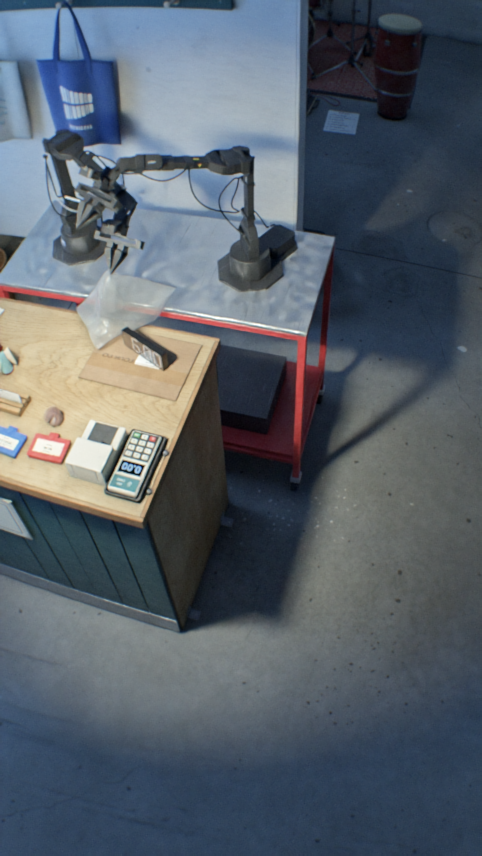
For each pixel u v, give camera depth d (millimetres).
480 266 3622
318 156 4264
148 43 2333
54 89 2513
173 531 2065
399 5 5491
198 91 2454
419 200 3979
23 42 2428
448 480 2823
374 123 4537
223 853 1931
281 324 2140
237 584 2564
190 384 1985
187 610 2454
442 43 5503
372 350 3258
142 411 1930
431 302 3451
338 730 2208
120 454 1825
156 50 2350
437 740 2164
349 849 1930
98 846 1931
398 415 3029
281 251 2307
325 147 4332
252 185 2013
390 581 2557
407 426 2993
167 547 2035
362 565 2602
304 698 2286
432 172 4168
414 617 2463
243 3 2123
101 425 1844
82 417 1919
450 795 2031
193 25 2235
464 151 4338
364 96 4779
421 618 2459
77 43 2391
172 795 2063
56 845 1922
